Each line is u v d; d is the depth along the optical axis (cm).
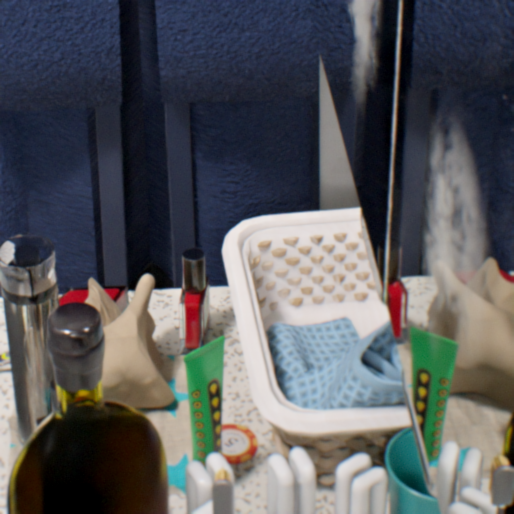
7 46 129.1
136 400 113.2
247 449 110.0
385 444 103.8
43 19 127.6
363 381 100.4
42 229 149.4
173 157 142.3
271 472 95.6
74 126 139.7
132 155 148.1
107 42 129.2
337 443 103.4
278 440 107.7
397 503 96.2
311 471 94.5
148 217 154.6
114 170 140.8
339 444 103.4
